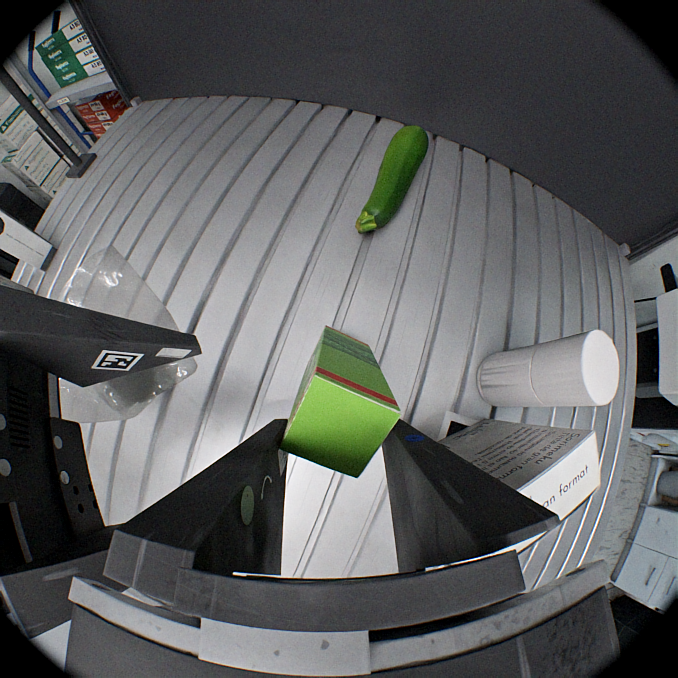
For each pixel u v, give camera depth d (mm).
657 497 848
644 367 382
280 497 95
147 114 341
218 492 52
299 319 265
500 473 131
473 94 243
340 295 272
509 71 185
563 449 116
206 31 211
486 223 312
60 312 63
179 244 278
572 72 136
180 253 275
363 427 98
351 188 302
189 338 113
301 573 220
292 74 293
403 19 171
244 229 284
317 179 303
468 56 191
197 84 321
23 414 52
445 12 144
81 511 63
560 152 253
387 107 319
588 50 97
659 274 623
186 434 236
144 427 234
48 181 840
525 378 182
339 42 226
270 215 289
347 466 102
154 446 241
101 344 77
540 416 253
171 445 232
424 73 241
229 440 237
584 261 306
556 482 105
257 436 97
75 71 314
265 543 66
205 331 258
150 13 155
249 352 256
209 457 233
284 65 277
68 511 55
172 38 214
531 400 182
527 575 207
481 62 192
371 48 226
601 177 241
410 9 155
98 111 509
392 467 97
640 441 949
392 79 267
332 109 340
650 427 609
